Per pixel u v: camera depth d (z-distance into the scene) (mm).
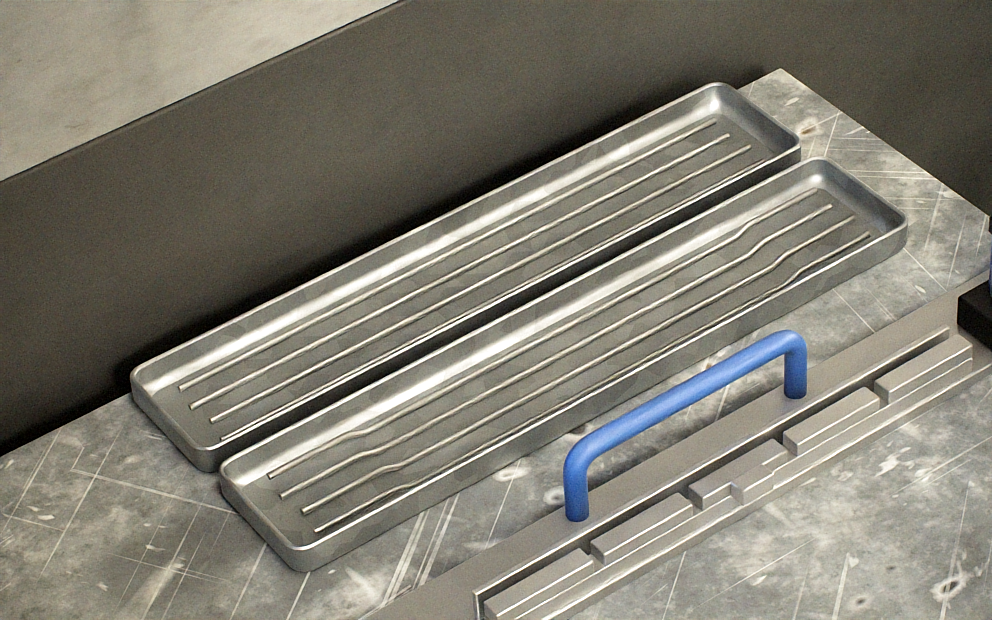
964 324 1504
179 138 1489
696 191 1614
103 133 1457
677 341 1514
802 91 1685
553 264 1573
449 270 1574
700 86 1716
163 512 1450
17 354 1500
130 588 1411
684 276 1559
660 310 1539
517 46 1605
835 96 1799
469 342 1511
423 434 1477
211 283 1558
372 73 1548
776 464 1420
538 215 1606
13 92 1409
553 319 1537
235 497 1434
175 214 1515
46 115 1429
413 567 1411
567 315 1540
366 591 1401
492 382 1503
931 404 1472
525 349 1517
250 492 1452
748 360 1434
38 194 1452
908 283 1550
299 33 1501
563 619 1377
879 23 1788
